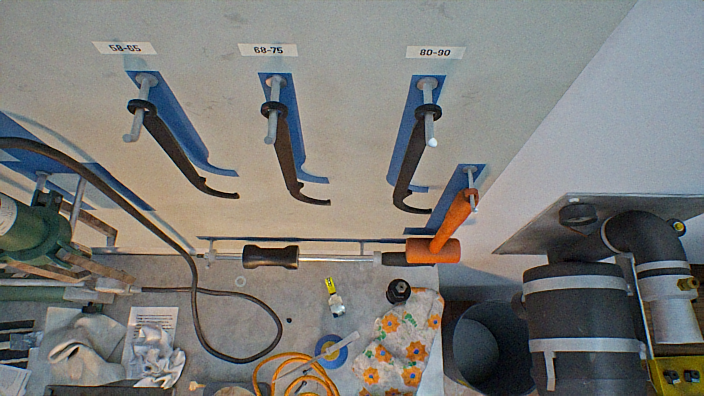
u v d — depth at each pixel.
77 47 0.390
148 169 0.638
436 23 0.355
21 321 1.177
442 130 0.518
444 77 0.422
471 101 0.460
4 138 0.491
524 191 0.755
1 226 0.508
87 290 1.090
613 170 0.669
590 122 0.539
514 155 0.576
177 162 0.525
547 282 0.934
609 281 0.898
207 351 1.142
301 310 1.189
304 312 1.187
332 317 1.183
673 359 1.163
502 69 0.409
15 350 1.151
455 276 1.496
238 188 0.703
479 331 2.001
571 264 0.919
